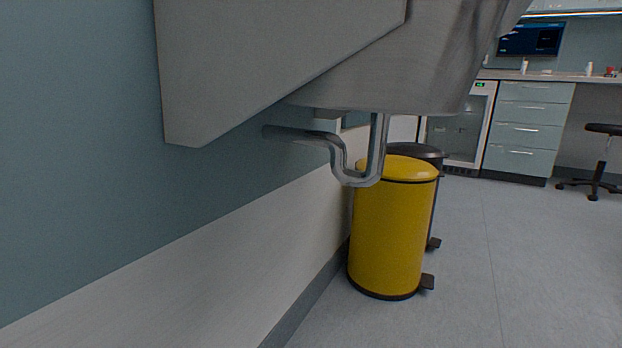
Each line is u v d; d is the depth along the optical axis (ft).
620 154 8.882
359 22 0.866
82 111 1.035
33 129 0.923
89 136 1.067
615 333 3.270
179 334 1.630
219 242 1.802
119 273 1.259
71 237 1.069
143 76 1.209
